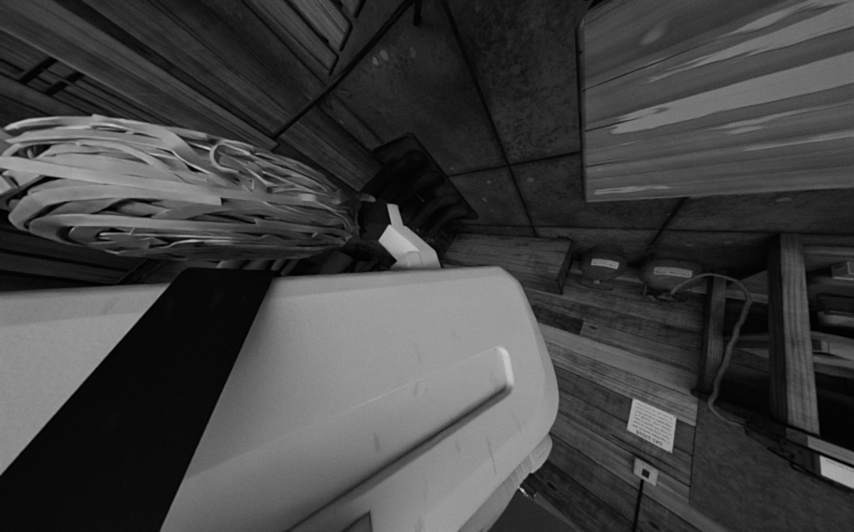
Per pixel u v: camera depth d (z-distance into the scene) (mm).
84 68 199
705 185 85
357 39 579
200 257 65
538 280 1233
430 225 1442
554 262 1204
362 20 530
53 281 493
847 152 60
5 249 482
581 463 965
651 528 787
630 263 1335
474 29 472
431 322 55
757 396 838
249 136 282
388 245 88
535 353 69
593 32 55
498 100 610
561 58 470
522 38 459
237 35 667
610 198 111
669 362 1012
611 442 957
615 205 868
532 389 60
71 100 499
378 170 1147
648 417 942
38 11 179
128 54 210
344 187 1030
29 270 473
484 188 1075
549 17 415
